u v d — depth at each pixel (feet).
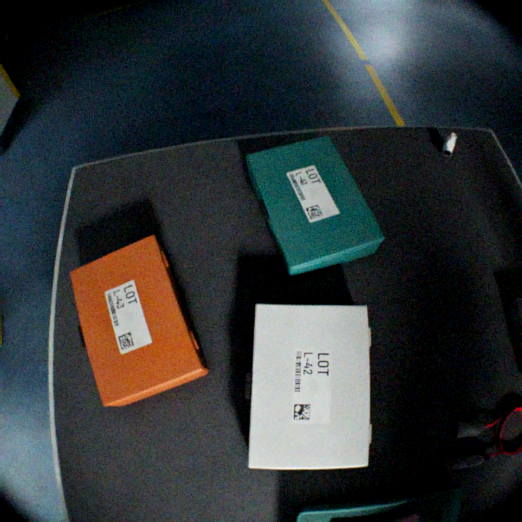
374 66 6.380
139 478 1.249
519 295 1.488
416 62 6.502
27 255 4.903
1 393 3.983
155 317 1.378
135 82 6.470
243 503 1.201
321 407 1.209
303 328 1.336
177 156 1.922
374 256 1.620
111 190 1.853
